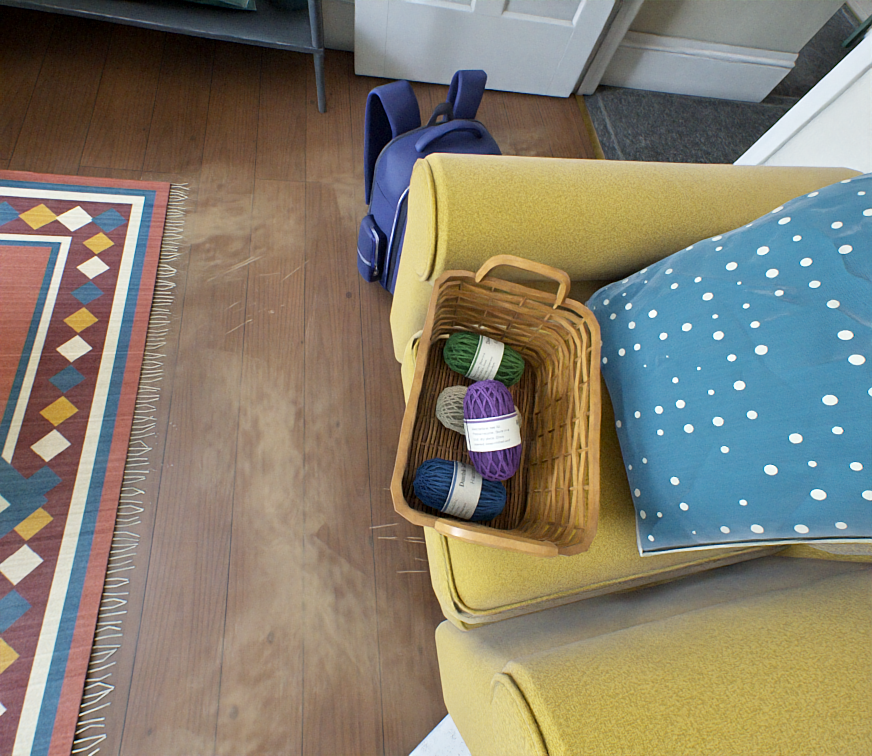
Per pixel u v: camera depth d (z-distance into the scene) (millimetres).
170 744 722
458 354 553
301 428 967
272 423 959
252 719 754
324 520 902
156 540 828
